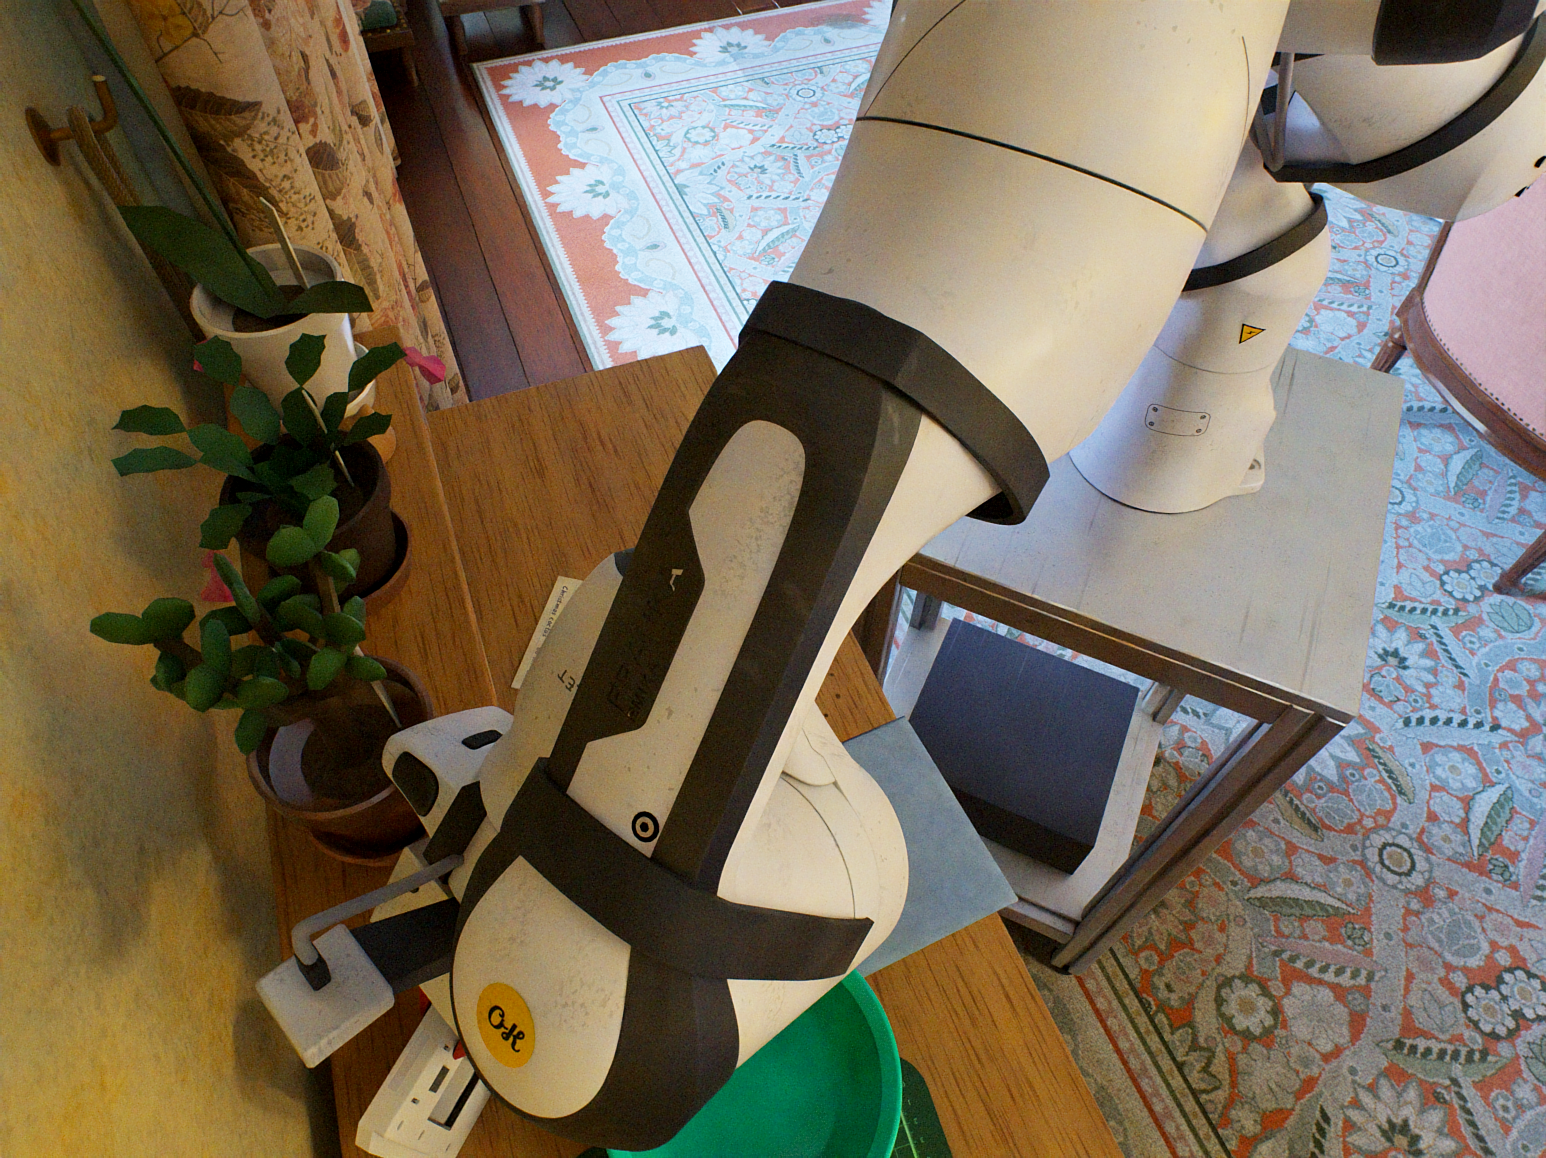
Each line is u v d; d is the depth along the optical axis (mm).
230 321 688
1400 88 503
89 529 538
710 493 262
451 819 417
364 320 842
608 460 875
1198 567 794
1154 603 773
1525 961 1361
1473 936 1380
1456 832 1468
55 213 631
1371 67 490
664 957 259
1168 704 1375
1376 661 1638
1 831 378
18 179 588
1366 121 524
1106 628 767
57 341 572
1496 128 518
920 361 242
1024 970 626
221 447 570
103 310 664
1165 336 725
